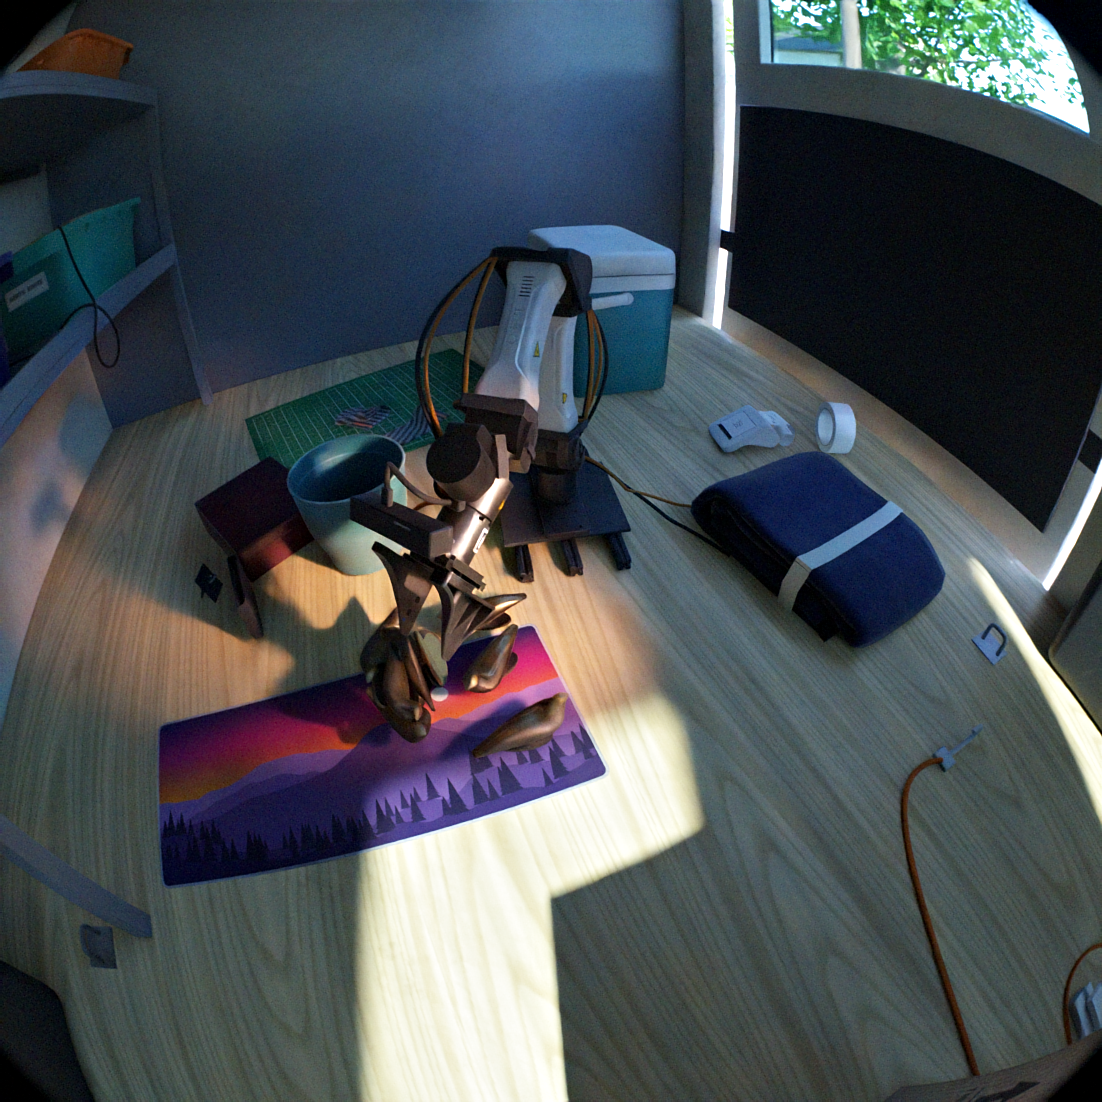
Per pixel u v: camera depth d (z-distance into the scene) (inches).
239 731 26.56
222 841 21.91
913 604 30.01
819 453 37.81
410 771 25.33
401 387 54.32
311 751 25.94
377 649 29.17
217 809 23.13
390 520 21.59
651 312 46.97
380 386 54.83
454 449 22.32
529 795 24.45
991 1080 6.57
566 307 28.32
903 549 31.23
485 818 23.62
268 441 48.14
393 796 24.34
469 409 25.52
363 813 23.64
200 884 20.10
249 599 30.78
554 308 26.81
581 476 40.36
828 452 43.83
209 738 26.10
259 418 51.79
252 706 27.76
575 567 34.22
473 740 26.60
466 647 30.80
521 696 28.43
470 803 24.16
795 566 30.69
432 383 54.57
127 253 36.34
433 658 28.34
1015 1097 4.00
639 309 46.53
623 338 48.12
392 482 31.44
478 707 27.99
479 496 23.68
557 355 30.35
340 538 31.76
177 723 26.63
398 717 25.87
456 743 26.48
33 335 27.31
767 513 33.34
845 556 30.94
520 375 25.06
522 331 25.19
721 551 35.70
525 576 33.94
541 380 31.43
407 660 26.99
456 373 56.06
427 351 26.02
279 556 35.78
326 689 28.73
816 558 30.72
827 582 29.40
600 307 45.07
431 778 25.08
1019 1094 3.98
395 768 25.43
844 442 42.20
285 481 38.22
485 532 25.17
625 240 47.02
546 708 26.18
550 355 30.39
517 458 25.01
